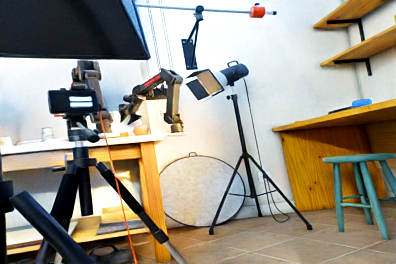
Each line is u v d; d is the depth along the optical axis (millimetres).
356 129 2594
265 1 2661
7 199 368
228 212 2249
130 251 1653
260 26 2625
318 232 1833
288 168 2459
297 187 2449
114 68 2241
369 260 1369
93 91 1066
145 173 1610
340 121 2053
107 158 1611
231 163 2429
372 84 2557
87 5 640
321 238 1715
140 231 1589
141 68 2420
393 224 1899
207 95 2244
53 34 663
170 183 2273
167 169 2310
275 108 2549
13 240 1533
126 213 1887
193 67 2480
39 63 2167
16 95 2116
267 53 2603
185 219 2191
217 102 2479
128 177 2294
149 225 1031
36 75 2153
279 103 2561
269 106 2544
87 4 638
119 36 700
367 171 1706
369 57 2556
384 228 1637
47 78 2161
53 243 370
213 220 2010
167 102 1859
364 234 1736
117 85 2227
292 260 1426
